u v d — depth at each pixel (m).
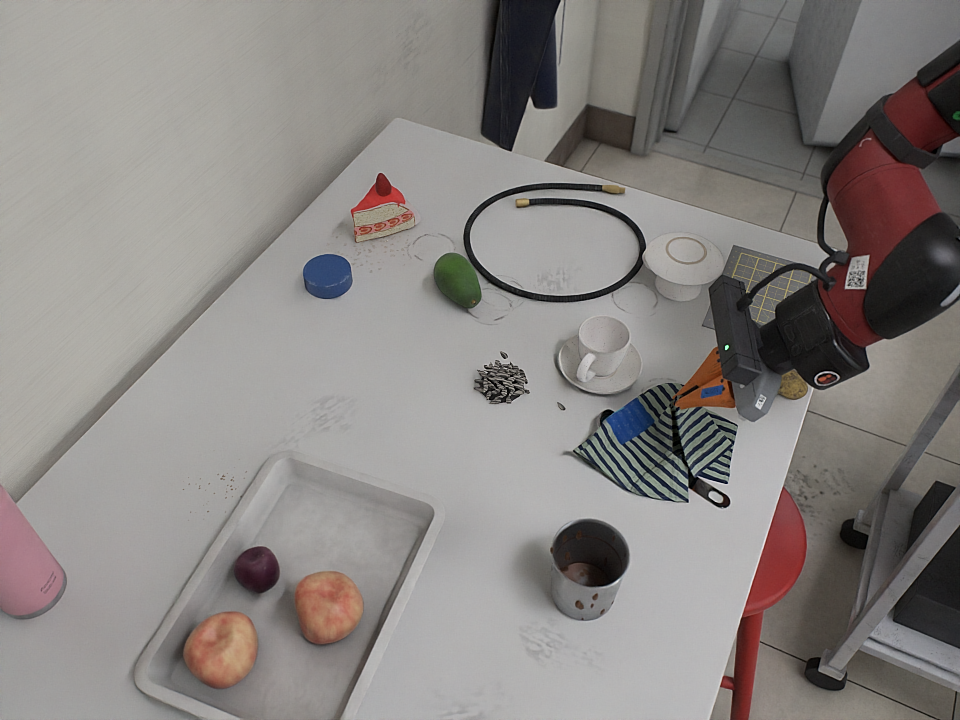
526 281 1.250
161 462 1.041
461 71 1.758
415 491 0.983
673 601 0.931
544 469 1.039
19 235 0.909
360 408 1.097
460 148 1.459
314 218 1.337
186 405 1.098
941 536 1.200
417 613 0.919
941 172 2.645
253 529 0.978
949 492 1.517
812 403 2.054
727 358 0.875
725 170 2.636
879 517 1.620
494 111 1.897
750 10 3.292
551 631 0.907
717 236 1.318
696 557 0.965
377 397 1.109
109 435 1.066
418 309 1.212
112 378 1.118
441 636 0.903
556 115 2.423
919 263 0.790
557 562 0.925
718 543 0.977
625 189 1.391
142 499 1.007
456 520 0.993
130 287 1.090
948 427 2.012
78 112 0.923
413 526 0.986
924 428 1.504
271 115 1.232
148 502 1.005
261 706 0.853
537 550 0.969
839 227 2.473
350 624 0.866
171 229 1.122
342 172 1.413
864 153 0.848
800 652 1.658
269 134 1.244
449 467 1.040
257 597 0.928
